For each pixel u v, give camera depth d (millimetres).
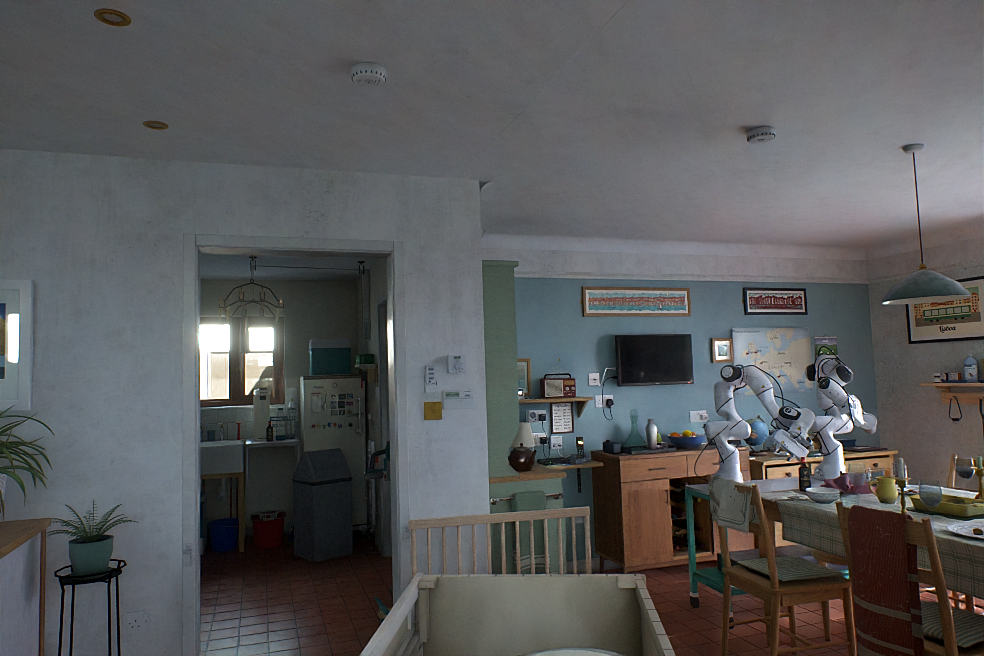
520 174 3315
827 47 2093
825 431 4060
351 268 5933
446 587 1798
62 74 2113
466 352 3297
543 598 1770
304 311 6542
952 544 2419
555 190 3623
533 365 4772
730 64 2189
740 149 3041
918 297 2897
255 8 1776
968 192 3944
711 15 1882
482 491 3265
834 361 3835
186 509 2838
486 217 4189
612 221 4409
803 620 3745
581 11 1840
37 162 2779
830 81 2344
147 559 2788
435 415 3215
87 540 2557
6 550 2213
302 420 6083
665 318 5147
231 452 5696
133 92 2258
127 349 2828
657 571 4748
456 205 3342
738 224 4622
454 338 3283
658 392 5075
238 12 1792
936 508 2907
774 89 2397
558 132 2756
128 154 2856
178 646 2798
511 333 3465
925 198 4056
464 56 2078
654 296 5119
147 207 2897
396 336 3181
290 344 6475
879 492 3168
